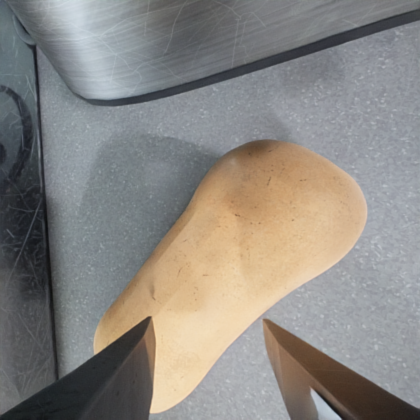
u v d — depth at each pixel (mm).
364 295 119
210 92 159
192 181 154
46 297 166
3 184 195
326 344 120
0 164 199
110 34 114
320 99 139
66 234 176
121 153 173
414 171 121
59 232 178
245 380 128
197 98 162
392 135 126
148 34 115
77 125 189
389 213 121
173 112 165
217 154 152
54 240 178
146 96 159
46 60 210
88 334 158
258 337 129
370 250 121
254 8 107
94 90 158
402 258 117
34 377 159
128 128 174
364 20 121
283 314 127
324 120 136
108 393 54
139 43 119
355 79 135
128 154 171
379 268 119
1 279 180
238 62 137
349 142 131
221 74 144
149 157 165
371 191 125
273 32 120
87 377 57
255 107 149
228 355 132
